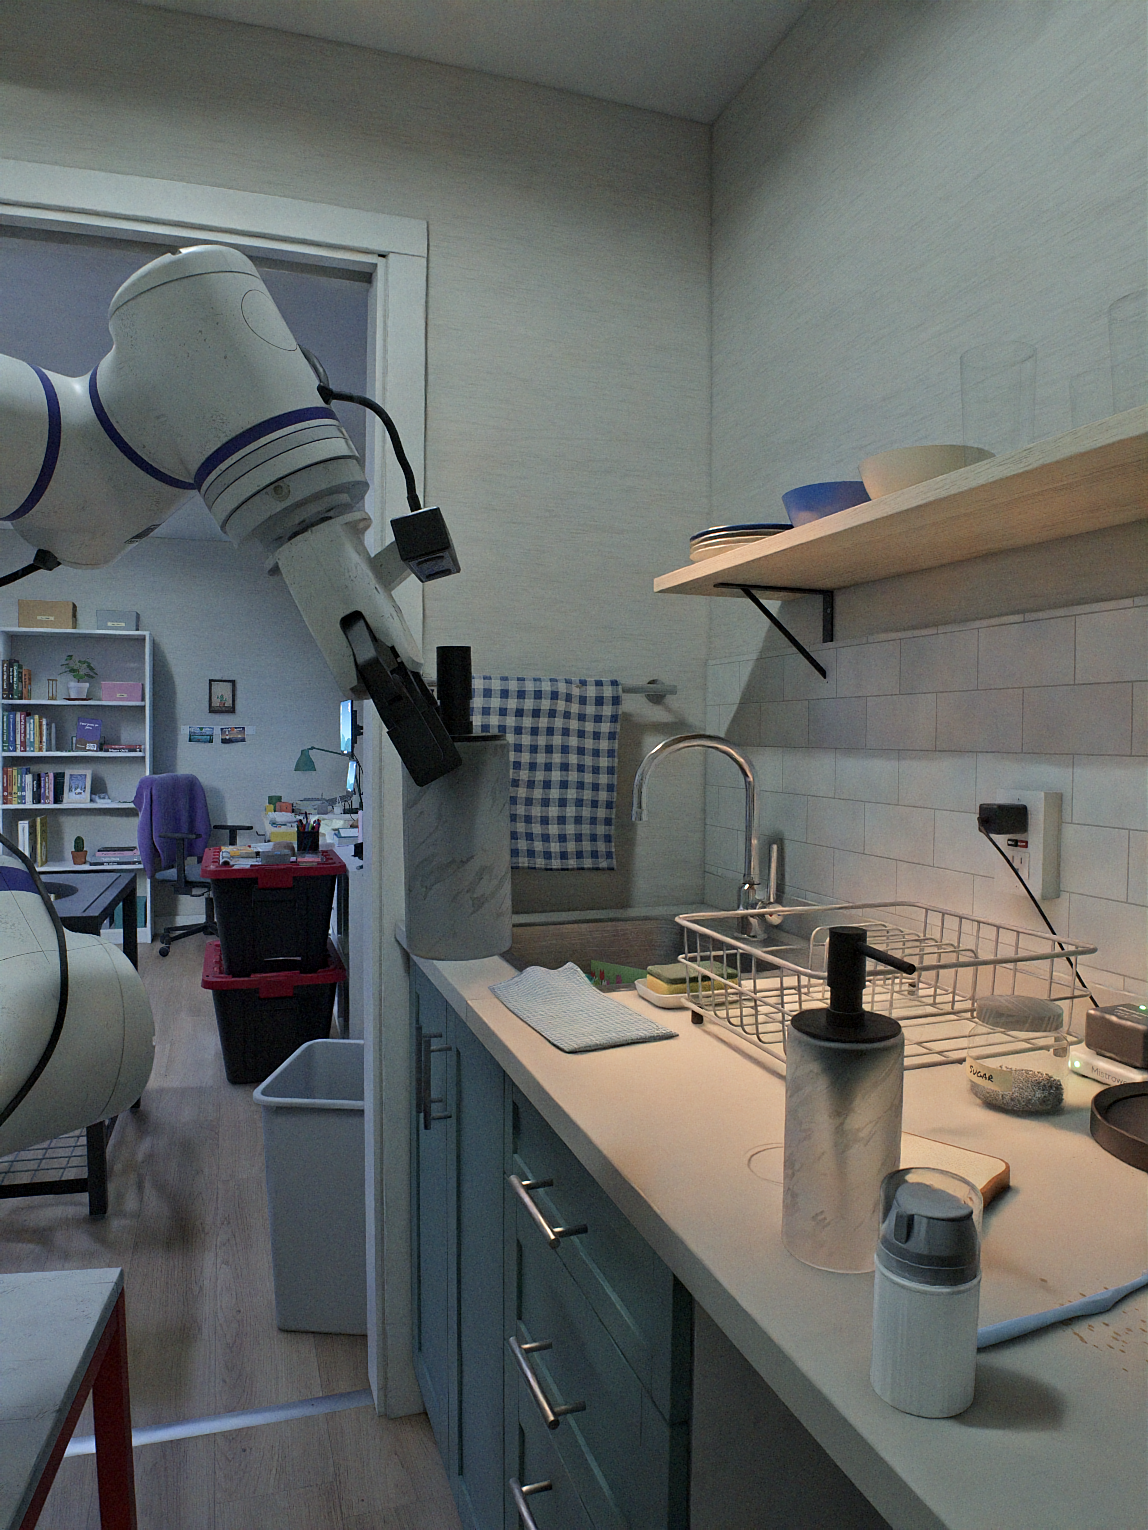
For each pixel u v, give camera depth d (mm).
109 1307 754
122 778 5815
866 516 1013
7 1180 2575
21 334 2826
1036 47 1076
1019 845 1084
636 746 1829
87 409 598
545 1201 956
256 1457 1584
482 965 1348
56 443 580
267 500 579
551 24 1573
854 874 1426
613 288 1789
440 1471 1565
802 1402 476
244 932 3339
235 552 6013
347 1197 1920
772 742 1644
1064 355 1057
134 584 5825
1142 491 857
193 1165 2715
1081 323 1034
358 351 3004
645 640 1829
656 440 1826
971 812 1197
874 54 1363
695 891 1878
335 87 1612
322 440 589
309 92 1598
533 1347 927
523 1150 1046
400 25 1573
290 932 3387
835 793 1472
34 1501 565
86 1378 688
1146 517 956
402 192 1656
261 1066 3377
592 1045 983
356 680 587
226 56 1552
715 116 1820
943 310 1242
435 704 681
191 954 5364
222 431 572
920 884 1287
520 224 1727
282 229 1577
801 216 1555
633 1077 906
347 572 584
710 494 1866
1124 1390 452
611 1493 799
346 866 3523
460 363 1699
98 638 5749
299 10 1533
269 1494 1501
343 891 3744
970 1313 440
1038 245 1087
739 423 1757
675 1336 678
